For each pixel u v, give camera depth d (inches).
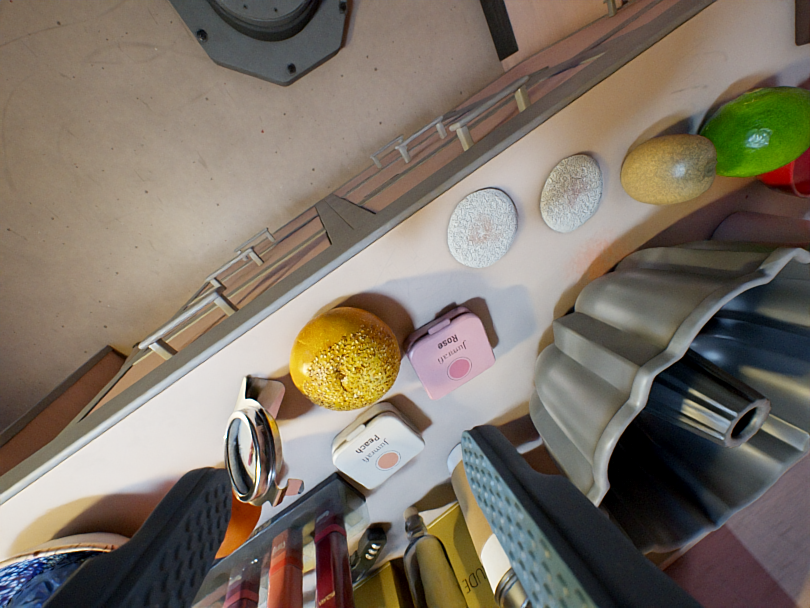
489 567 7.60
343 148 35.86
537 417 9.25
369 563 10.77
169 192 32.44
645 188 7.82
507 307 9.16
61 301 32.99
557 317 9.92
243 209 35.02
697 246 8.15
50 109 27.74
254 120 32.44
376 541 10.46
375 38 33.06
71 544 6.74
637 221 9.49
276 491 6.06
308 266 8.00
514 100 16.49
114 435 7.05
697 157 6.83
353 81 33.84
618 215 9.19
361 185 24.02
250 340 7.21
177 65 29.20
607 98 7.74
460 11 34.51
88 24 26.62
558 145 7.80
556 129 7.63
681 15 7.58
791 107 7.08
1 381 33.92
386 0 32.19
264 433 6.39
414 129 37.43
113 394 12.85
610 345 6.98
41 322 33.11
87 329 34.61
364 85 34.27
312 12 28.77
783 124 7.16
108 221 31.78
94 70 27.70
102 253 32.58
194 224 34.12
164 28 28.08
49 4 25.59
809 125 7.09
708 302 5.76
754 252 6.35
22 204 29.39
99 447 7.04
